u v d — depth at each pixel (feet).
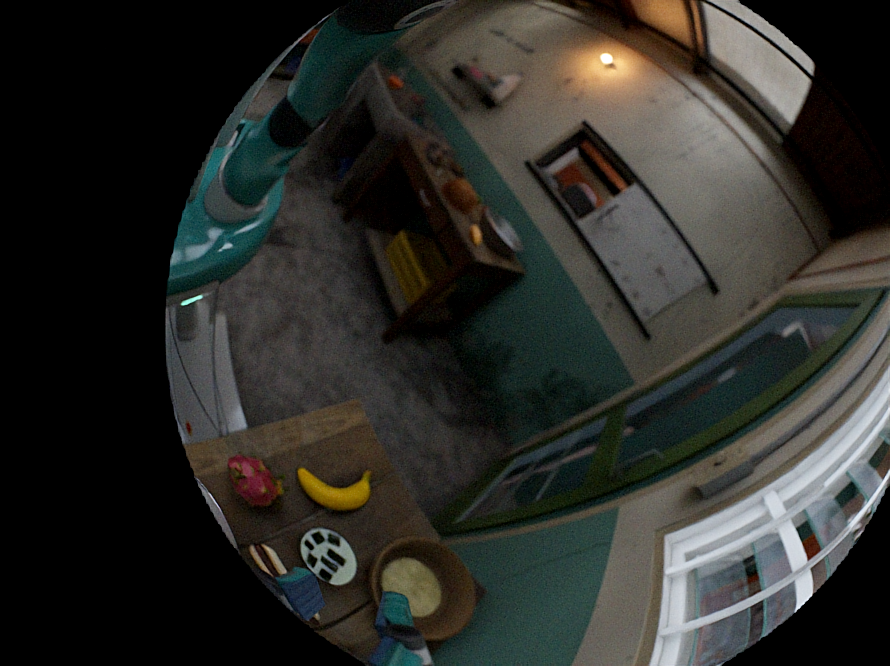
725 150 4.516
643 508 1.681
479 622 1.080
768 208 4.341
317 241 4.621
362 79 5.031
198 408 1.036
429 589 1.101
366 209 5.844
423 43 7.169
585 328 5.851
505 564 1.765
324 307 4.213
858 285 1.768
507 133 6.144
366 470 1.354
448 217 4.385
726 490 1.296
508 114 6.101
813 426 1.126
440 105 6.828
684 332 5.189
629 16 4.090
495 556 1.953
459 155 6.640
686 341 5.184
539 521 2.329
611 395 5.751
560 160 6.566
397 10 0.182
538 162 6.083
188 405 0.847
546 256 6.028
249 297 2.767
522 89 5.922
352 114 5.238
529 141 5.971
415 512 1.468
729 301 4.837
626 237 5.389
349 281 5.056
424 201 4.452
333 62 0.294
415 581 1.079
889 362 0.717
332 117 5.761
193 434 0.769
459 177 6.041
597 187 25.833
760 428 1.613
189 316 1.035
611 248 5.506
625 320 5.569
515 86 5.979
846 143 1.611
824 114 1.706
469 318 6.763
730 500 1.207
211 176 0.431
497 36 6.039
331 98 0.525
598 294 5.717
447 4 0.239
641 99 4.990
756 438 1.530
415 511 1.473
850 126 1.063
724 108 4.328
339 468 1.225
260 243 0.948
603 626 0.787
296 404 2.947
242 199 0.661
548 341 6.135
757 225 4.483
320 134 5.783
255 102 2.486
